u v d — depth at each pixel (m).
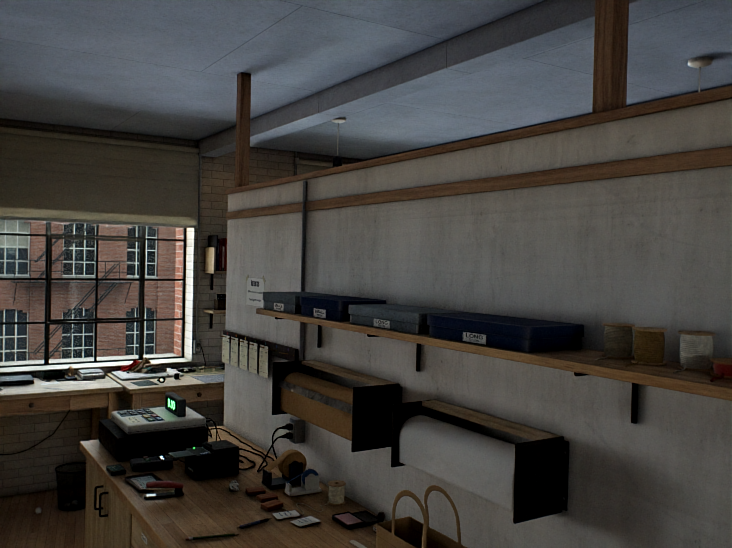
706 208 1.512
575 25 2.591
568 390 1.828
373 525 2.418
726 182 1.475
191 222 6.058
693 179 1.538
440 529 2.270
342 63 3.617
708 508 1.500
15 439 5.384
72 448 5.605
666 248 1.592
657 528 1.603
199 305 6.131
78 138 5.521
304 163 6.588
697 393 1.262
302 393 2.736
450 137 5.663
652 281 1.621
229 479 2.951
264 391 3.444
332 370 2.756
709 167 1.497
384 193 2.546
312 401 2.682
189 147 6.000
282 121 4.653
